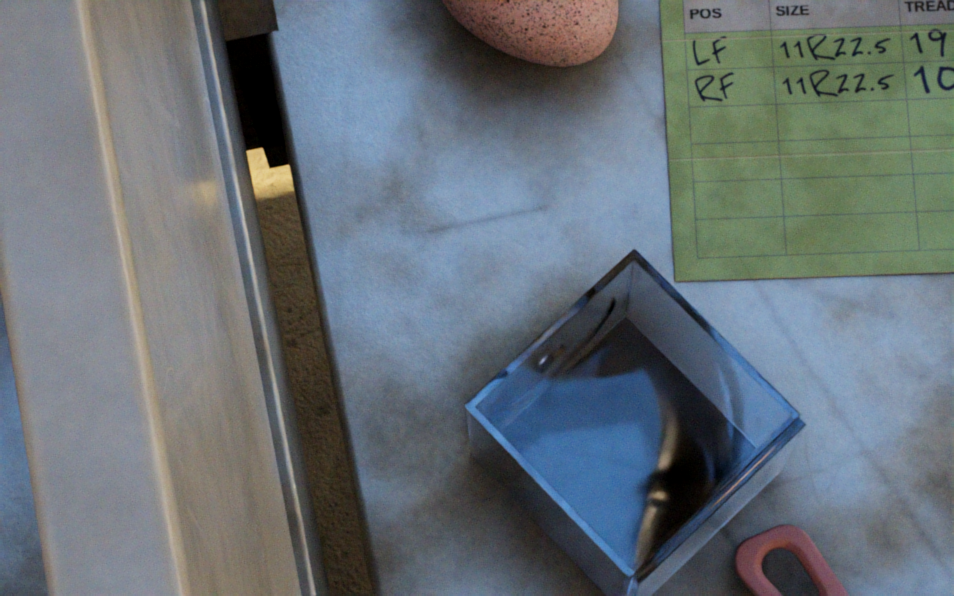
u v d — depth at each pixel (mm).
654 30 852
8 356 740
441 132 843
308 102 847
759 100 843
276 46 853
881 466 807
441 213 835
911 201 832
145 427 427
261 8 858
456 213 835
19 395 430
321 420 1388
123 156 458
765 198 833
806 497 804
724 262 827
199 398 512
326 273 829
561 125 843
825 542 800
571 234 832
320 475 1379
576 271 828
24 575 721
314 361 1398
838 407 813
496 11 807
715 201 833
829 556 798
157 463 425
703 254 828
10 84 445
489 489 807
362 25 855
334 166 840
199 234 604
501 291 826
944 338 819
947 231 828
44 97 444
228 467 549
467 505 806
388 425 814
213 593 458
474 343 821
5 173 440
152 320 450
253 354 716
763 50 848
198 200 624
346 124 845
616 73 848
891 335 819
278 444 731
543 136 842
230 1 859
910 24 850
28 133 442
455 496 807
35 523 726
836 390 814
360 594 1359
